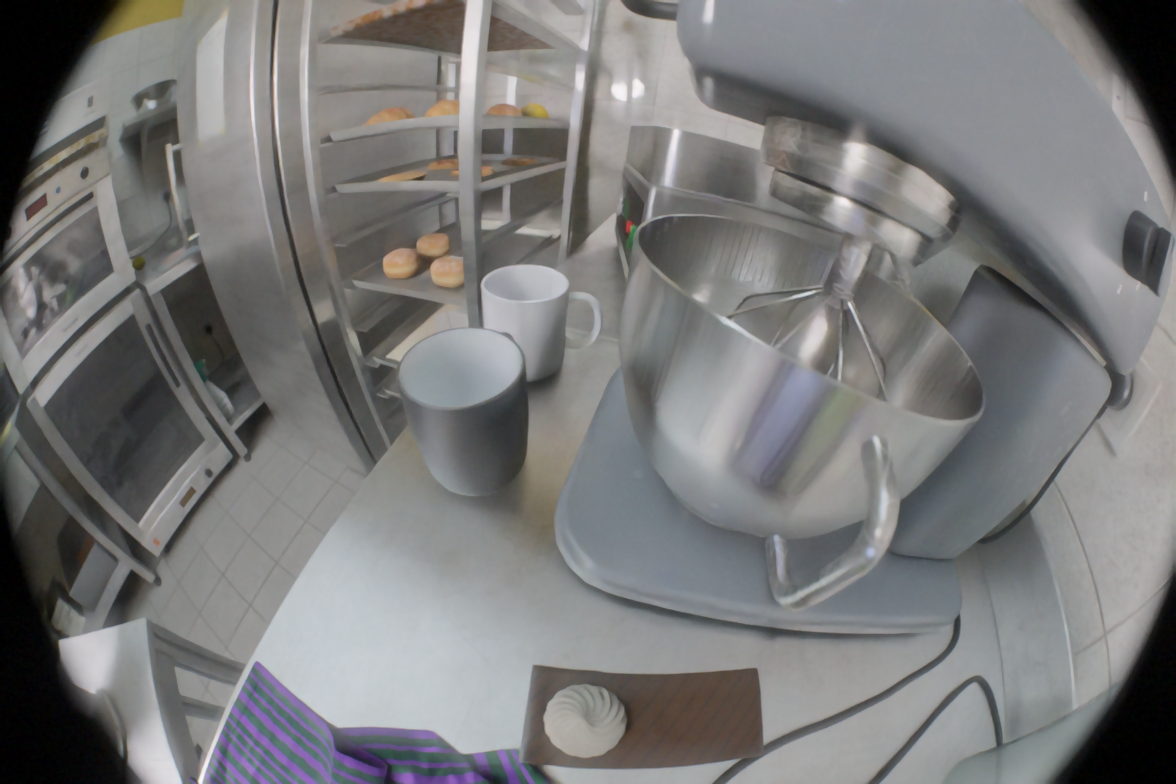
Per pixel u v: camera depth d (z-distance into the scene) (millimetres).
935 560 181
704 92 121
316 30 285
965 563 204
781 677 157
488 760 110
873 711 123
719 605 171
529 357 322
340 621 152
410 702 127
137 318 452
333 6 331
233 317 736
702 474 139
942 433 81
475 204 454
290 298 598
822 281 241
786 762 109
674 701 123
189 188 461
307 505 979
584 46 621
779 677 157
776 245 244
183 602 485
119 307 369
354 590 171
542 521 239
